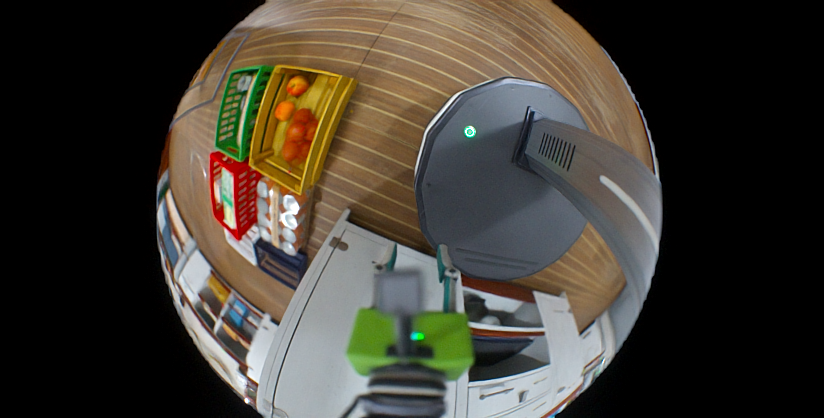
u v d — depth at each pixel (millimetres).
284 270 974
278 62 446
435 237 444
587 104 410
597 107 393
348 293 453
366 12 362
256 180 661
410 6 346
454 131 335
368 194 698
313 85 506
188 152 618
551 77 411
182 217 1114
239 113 528
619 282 965
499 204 394
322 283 439
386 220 742
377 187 684
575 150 172
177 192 895
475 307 796
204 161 664
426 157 364
